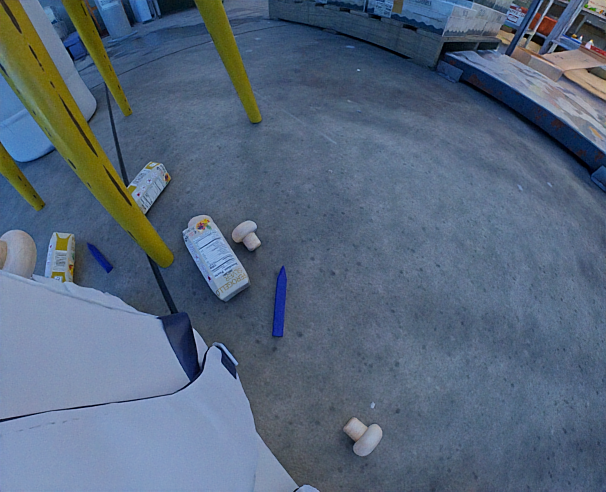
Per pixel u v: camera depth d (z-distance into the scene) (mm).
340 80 599
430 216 345
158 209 347
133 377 91
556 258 304
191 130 462
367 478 172
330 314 269
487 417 193
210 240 260
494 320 256
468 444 180
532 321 250
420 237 325
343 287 286
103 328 94
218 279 246
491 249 315
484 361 229
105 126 506
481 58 697
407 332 255
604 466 132
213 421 81
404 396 217
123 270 290
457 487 156
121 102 471
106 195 186
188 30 1126
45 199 368
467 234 329
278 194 362
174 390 117
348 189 369
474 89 670
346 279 292
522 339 238
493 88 597
